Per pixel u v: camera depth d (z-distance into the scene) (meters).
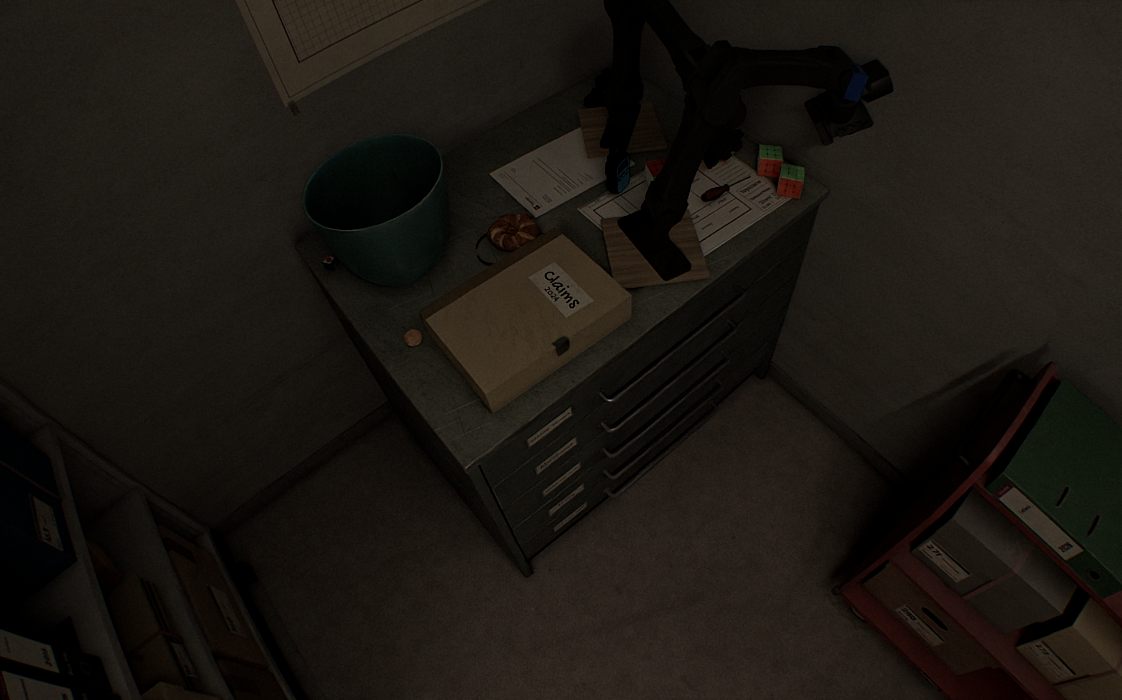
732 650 1.690
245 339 1.613
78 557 1.077
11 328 1.121
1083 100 0.825
